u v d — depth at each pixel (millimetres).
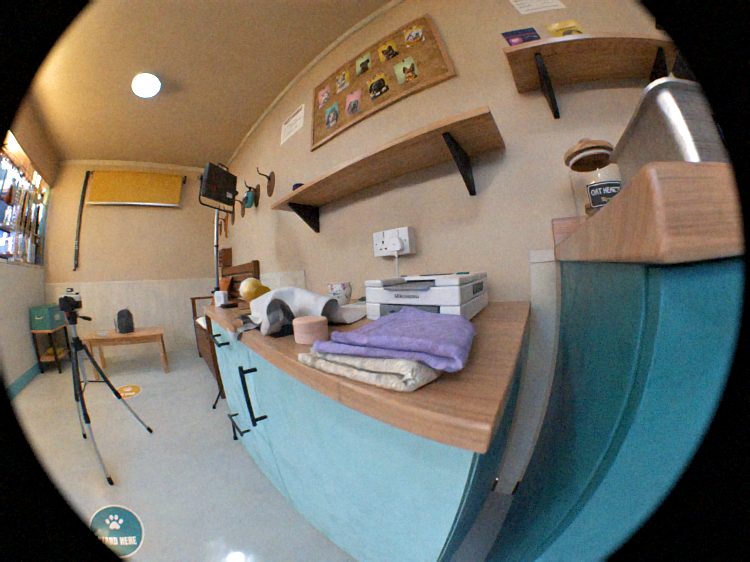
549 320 467
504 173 545
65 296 362
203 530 262
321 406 276
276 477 492
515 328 309
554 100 366
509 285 553
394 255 809
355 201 941
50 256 816
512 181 532
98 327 1328
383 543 198
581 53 218
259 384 438
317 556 285
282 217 1372
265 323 363
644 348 51
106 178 1379
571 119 376
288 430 361
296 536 360
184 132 1626
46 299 732
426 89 686
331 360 226
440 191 688
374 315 477
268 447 475
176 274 2223
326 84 1078
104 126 915
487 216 591
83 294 1209
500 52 468
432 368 188
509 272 553
